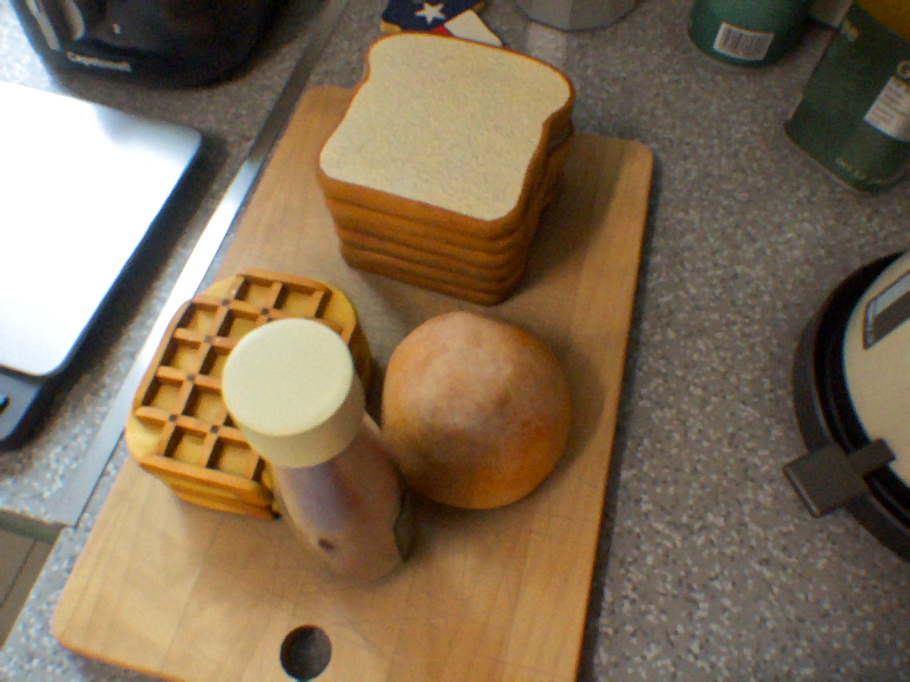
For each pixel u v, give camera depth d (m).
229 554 0.304
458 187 0.311
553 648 0.288
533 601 0.297
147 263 0.395
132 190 0.396
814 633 0.307
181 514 0.312
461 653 0.287
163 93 0.459
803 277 0.396
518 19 0.498
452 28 0.479
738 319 0.382
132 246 0.377
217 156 0.433
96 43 0.427
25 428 0.338
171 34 0.418
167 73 0.439
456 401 0.283
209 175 0.426
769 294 0.390
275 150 0.436
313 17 0.497
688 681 0.297
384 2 0.505
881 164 0.400
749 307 0.386
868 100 0.383
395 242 0.339
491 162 0.318
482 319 0.308
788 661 0.301
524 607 0.296
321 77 0.468
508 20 0.497
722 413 0.356
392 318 0.362
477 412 0.281
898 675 0.299
